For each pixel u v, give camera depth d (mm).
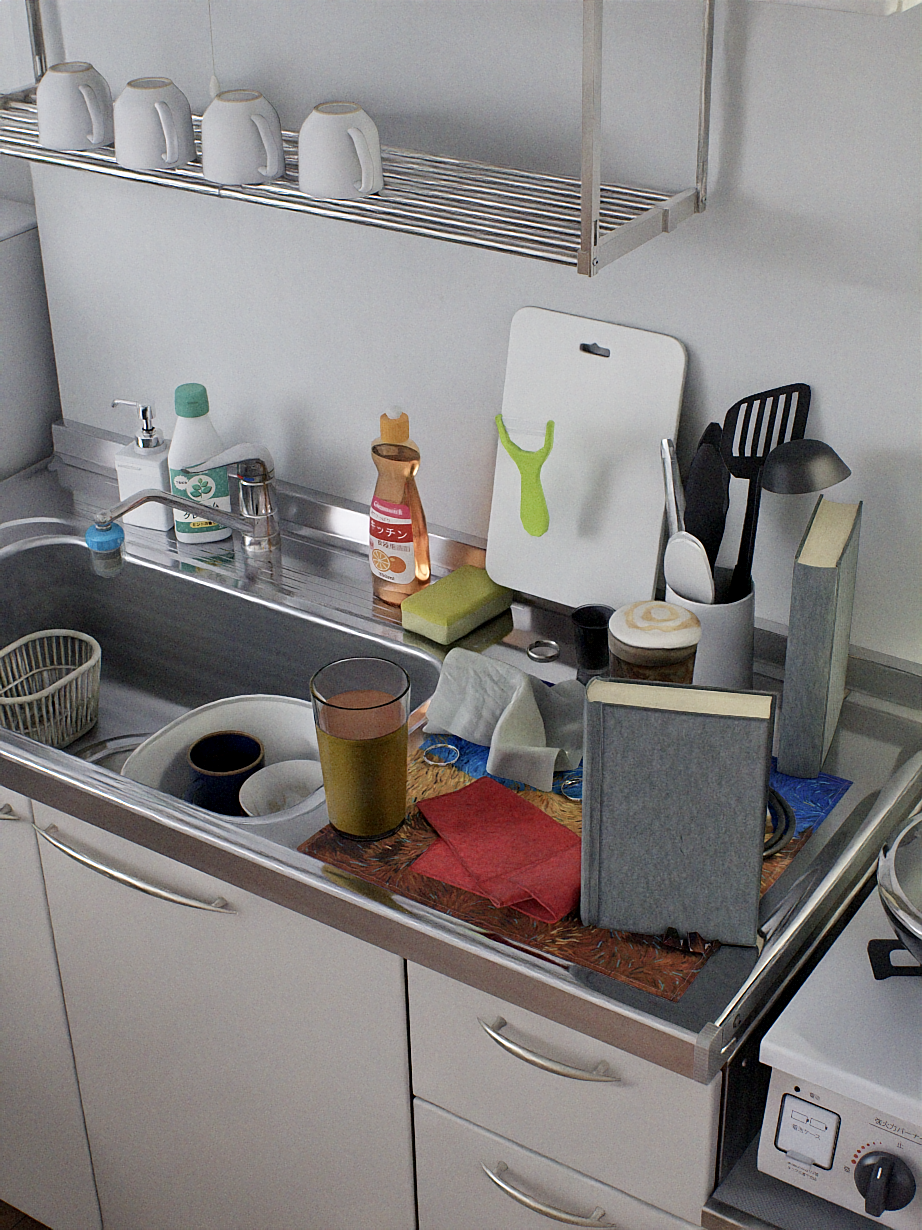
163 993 1862
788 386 1771
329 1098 1782
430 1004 1635
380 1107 1742
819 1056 1431
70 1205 2166
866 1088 1406
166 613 2168
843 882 1636
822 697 1709
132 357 2277
